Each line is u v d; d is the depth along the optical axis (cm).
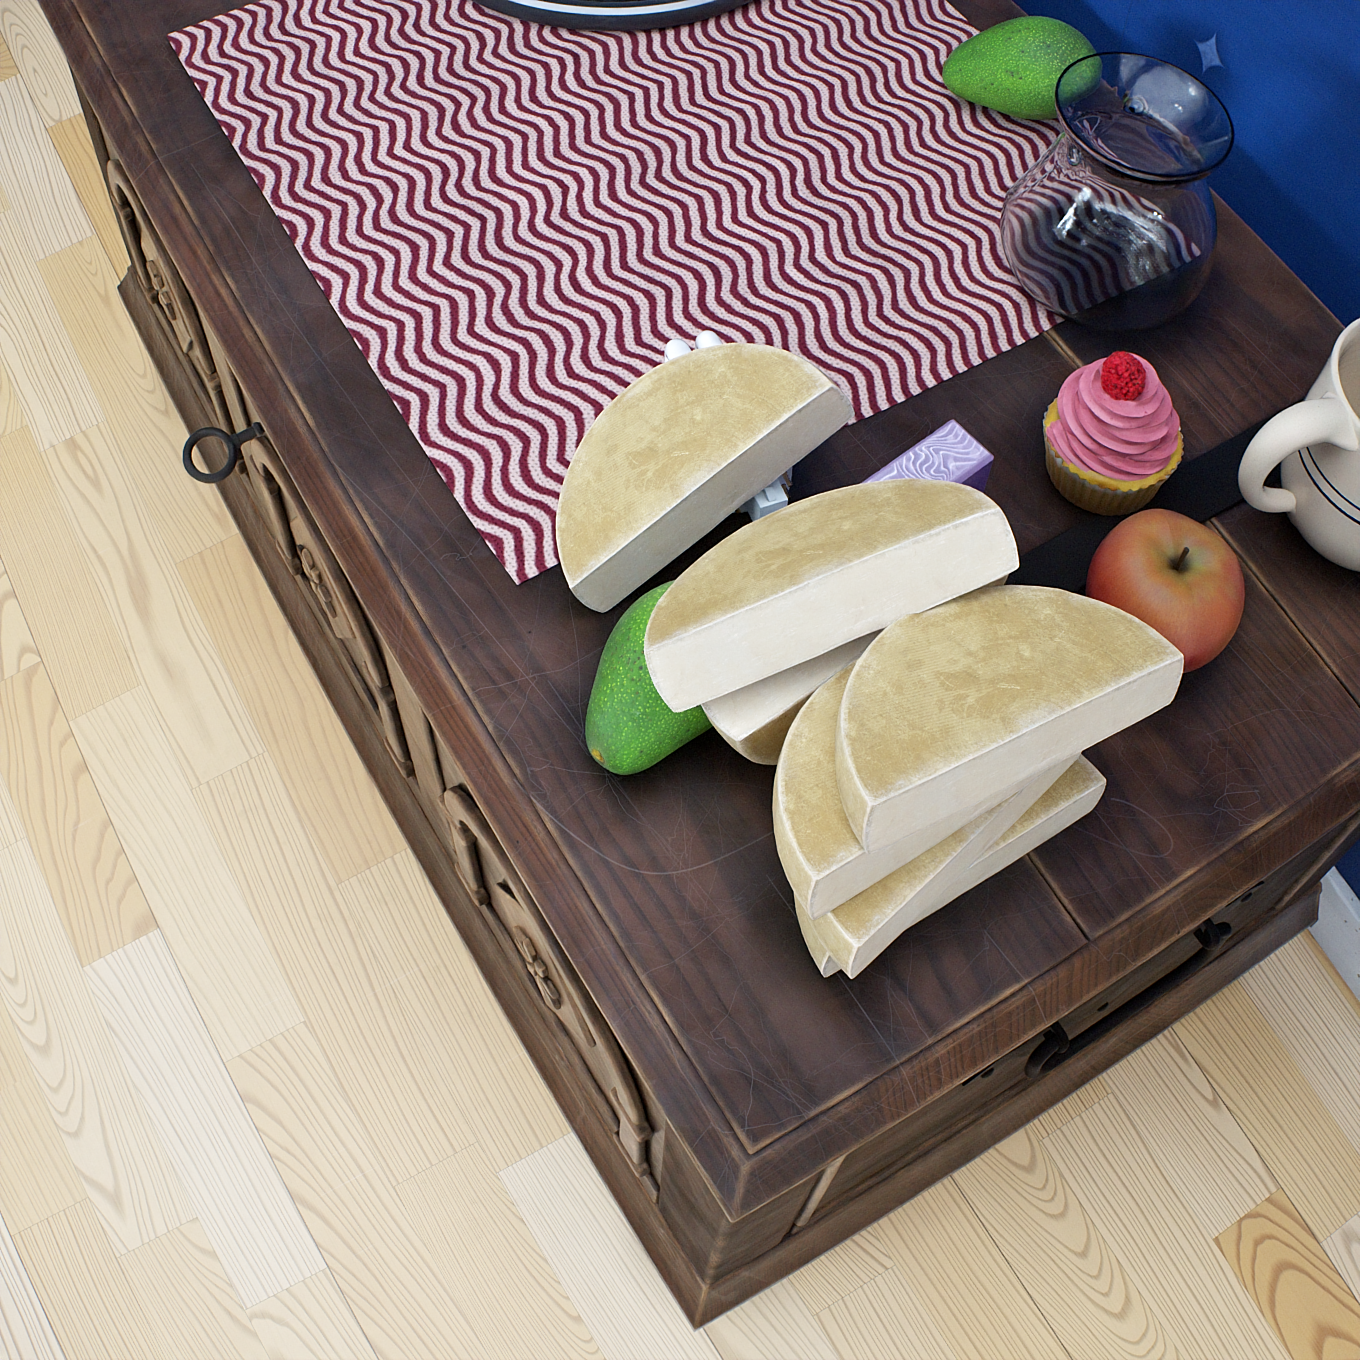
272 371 76.9
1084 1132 110.5
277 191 82.4
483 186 82.6
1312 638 71.0
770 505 70.2
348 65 87.3
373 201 82.0
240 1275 104.6
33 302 144.4
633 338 77.8
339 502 73.5
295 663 126.7
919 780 54.2
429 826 106.9
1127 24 91.3
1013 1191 108.5
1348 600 72.0
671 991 62.9
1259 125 85.6
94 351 141.5
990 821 60.2
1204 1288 105.0
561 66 87.3
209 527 132.6
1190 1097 111.6
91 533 132.2
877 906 58.3
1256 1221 107.2
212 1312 103.2
